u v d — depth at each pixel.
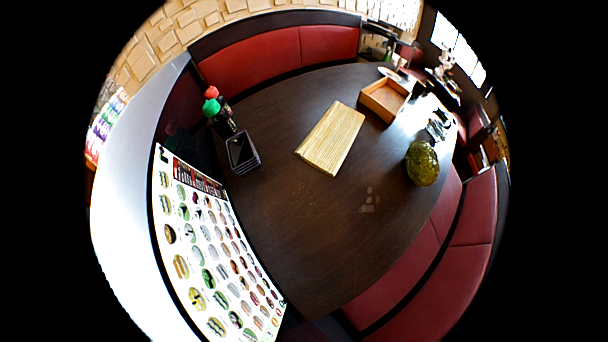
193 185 0.182
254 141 0.368
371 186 0.297
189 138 0.242
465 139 0.610
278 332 0.115
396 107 0.374
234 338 0.053
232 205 0.328
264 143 0.362
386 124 0.358
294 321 0.176
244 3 0.249
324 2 0.374
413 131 0.345
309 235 0.274
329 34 0.616
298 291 0.229
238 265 0.177
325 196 0.300
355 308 0.374
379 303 0.360
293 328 0.150
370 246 0.249
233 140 0.311
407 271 0.395
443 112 0.224
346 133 0.342
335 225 0.276
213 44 0.382
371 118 0.369
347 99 0.404
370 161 0.319
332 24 0.545
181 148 0.194
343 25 0.563
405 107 0.389
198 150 0.272
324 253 0.257
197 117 0.338
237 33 0.402
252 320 0.099
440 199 0.488
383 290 0.387
